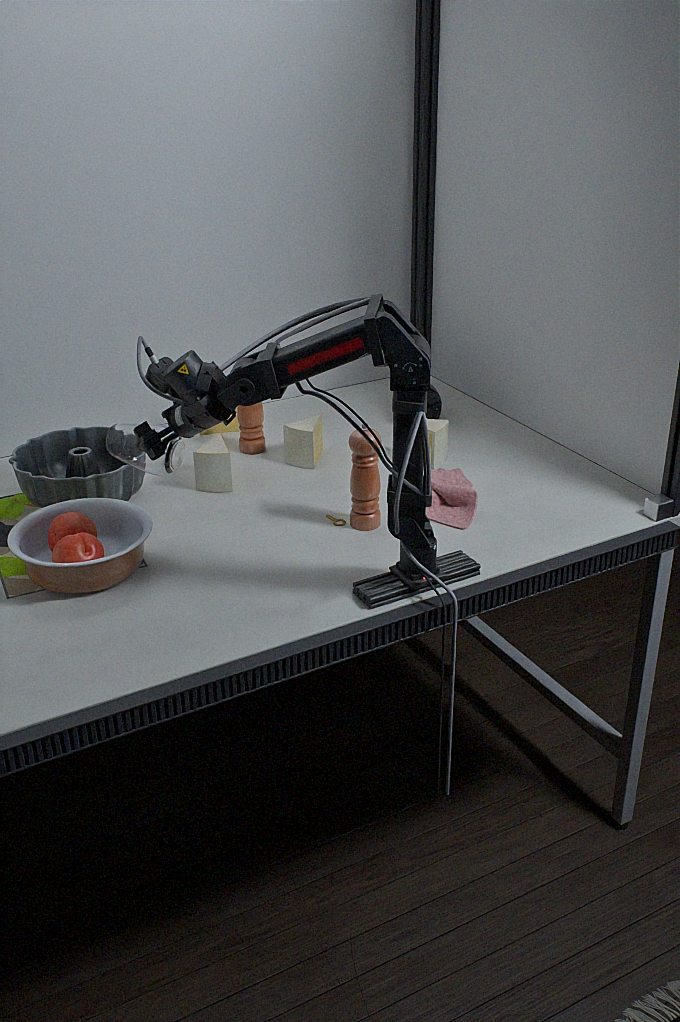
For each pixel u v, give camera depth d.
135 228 2.122
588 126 1.909
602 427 2.072
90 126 1.998
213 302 2.274
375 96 2.268
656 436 1.942
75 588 1.655
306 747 2.535
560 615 3.050
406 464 1.502
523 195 2.120
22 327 2.089
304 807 2.350
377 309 1.479
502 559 1.767
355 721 2.623
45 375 2.153
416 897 2.115
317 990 1.922
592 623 3.010
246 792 2.396
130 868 2.194
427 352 1.495
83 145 2.006
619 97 1.825
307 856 2.218
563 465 2.108
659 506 1.868
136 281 2.168
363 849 2.234
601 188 1.917
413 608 1.637
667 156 1.760
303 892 2.130
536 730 2.583
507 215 2.182
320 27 2.145
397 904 2.099
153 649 1.539
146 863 2.206
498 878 2.157
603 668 2.812
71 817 2.331
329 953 1.995
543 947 2.001
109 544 1.806
